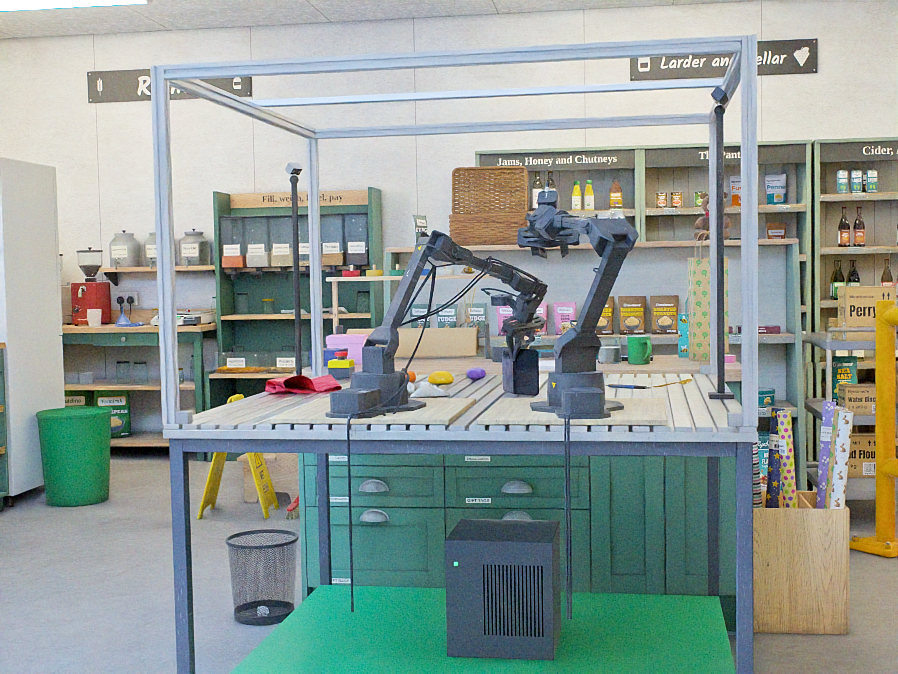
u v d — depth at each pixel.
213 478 5.877
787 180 7.496
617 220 2.433
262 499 5.786
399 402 2.547
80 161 8.183
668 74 7.561
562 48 2.333
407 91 7.825
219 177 8.047
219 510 6.013
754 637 3.796
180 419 2.522
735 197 7.491
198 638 3.894
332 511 3.925
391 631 3.202
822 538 3.798
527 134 7.729
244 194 7.996
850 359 5.922
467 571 2.959
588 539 3.808
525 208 5.987
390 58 2.395
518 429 2.397
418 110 7.823
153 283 8.163
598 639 3.099
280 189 7.991
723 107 2.785
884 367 4.855
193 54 8.019
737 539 2.346
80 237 8.218
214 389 7.659
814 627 3.820
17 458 6.191
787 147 7.123
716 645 3.032
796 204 7.498
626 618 3.280
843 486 3.786
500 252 5.838
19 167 6.243
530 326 2.947
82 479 6.181
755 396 2.312
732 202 7.511
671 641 3.071
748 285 2.308
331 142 7.920
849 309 5.413
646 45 2.307
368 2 7.306
